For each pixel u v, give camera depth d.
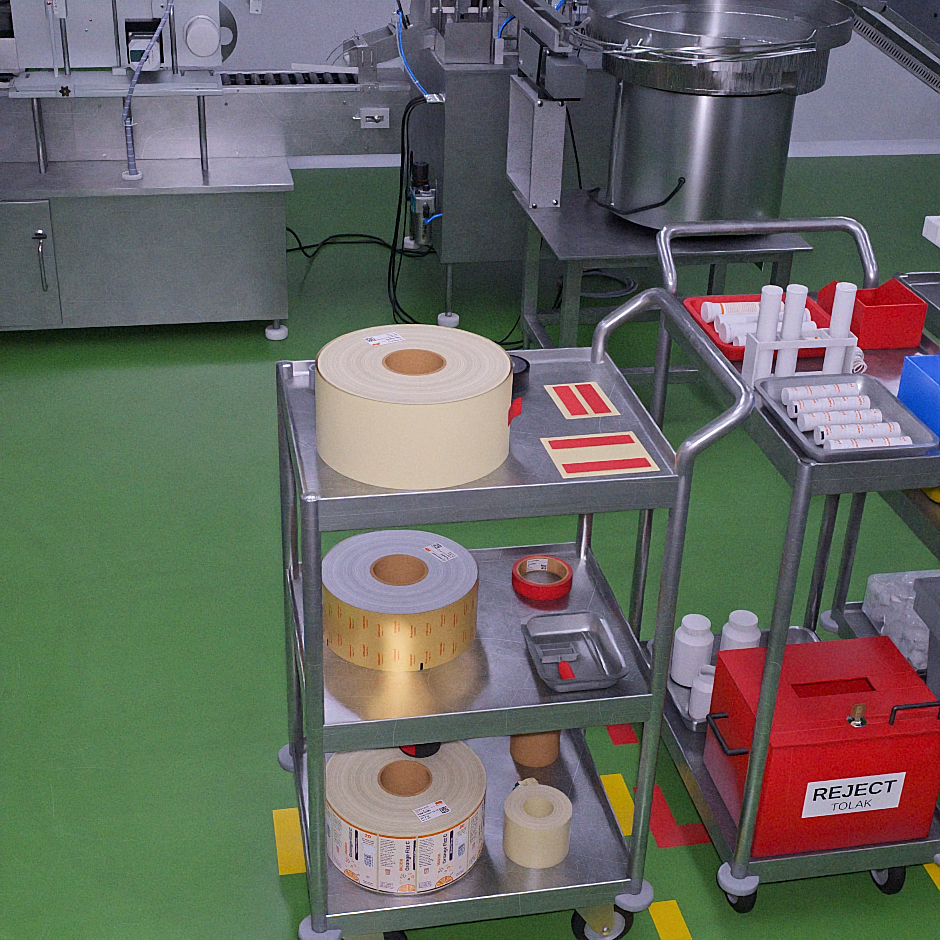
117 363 4.160
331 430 1.815
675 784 2.619
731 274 4.985
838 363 2.110
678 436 3.867
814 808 2.190
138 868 2.388
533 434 1.945
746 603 3.157
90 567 3.196
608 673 2.049
